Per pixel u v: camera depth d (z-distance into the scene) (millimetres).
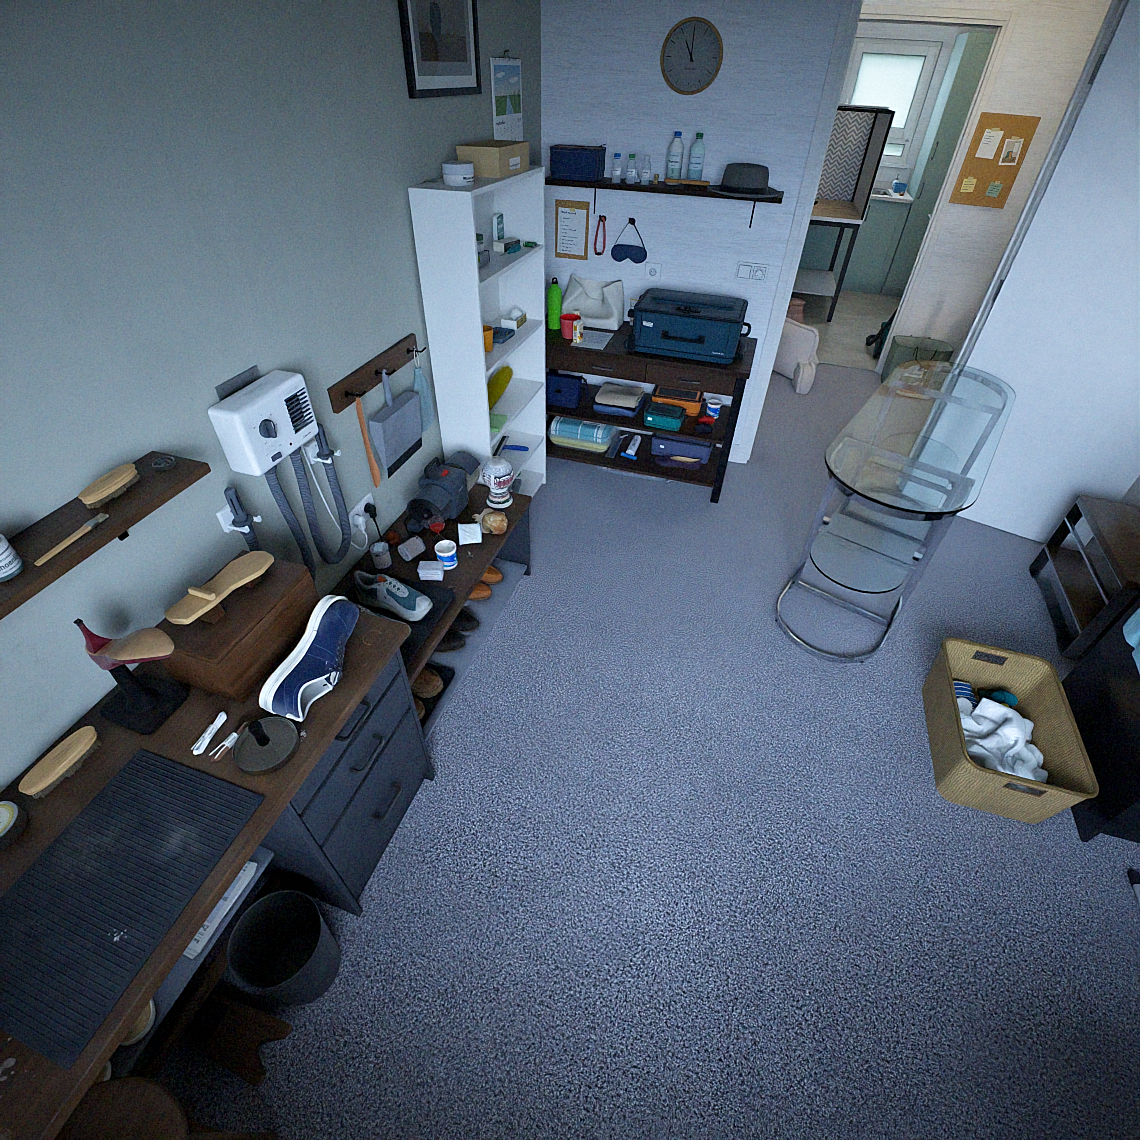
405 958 1524
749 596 2593
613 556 2785
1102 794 1731
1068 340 2408
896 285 5986
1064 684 2041
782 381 4351
